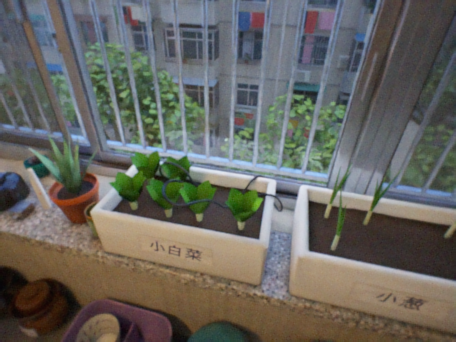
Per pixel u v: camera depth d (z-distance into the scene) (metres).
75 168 0.759
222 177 0.829
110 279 1.301
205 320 1.293
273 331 1.194
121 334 1.440
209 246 0.646
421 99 0.649
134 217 0.669
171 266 0.735
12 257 1.436
